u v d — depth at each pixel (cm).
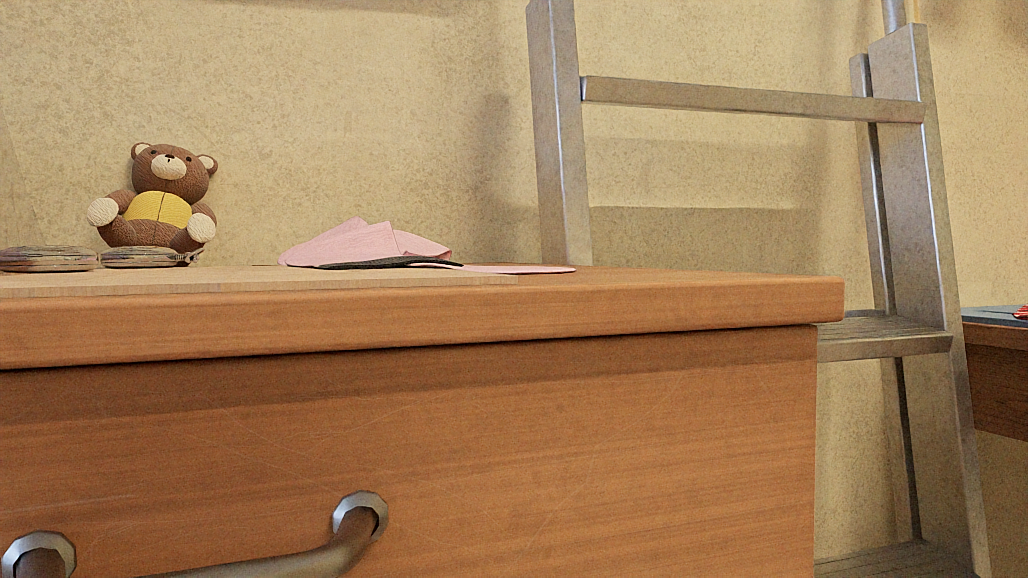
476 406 25.4
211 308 21.5
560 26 60.9
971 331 81.6
